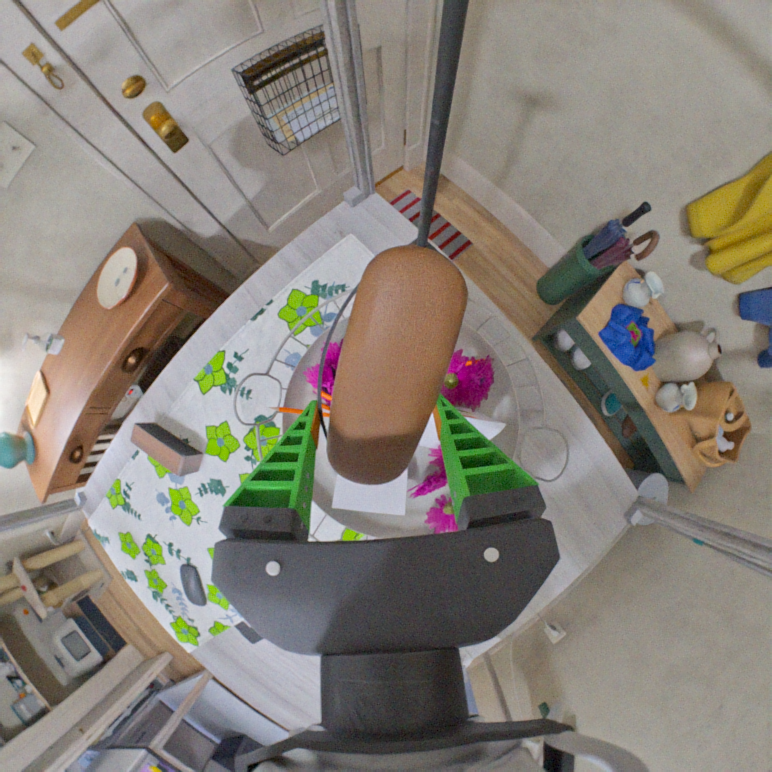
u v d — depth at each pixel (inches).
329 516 18.27
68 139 10.49
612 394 48.16
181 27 9.90
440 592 3.61
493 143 39.85
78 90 7.61
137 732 25.63
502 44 22.03
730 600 15.77
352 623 3.28
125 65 9.34
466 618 3.27
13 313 15.47
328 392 19.04
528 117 30.57
